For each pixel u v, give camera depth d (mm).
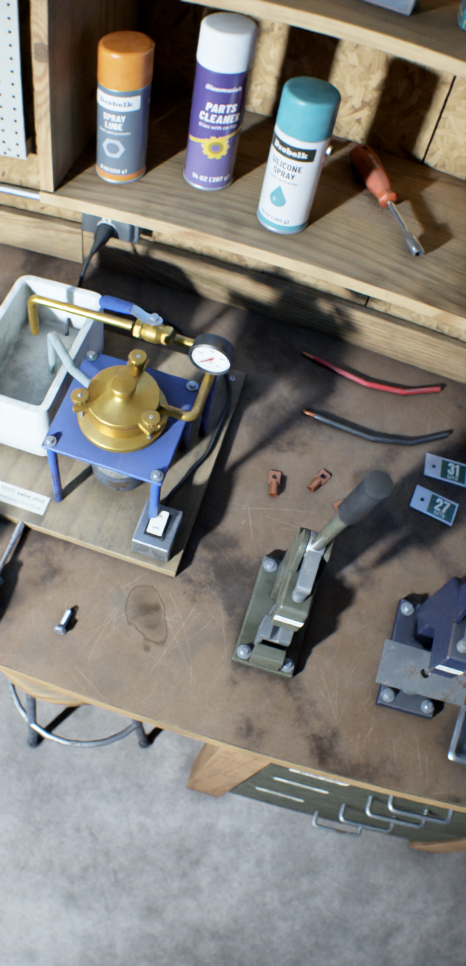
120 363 1078
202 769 1470
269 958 1674
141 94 802
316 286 1306
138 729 1740
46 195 901
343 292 1298
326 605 1149
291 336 1369
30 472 1172
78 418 1021
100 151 884
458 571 1198
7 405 1074
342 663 1111
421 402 1338
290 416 1292
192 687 1071
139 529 1105
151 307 1364
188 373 1286
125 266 1370
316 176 832
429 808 1252
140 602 1119
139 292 1377
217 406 1262
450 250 934
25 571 1119
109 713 1923
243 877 1767
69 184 910
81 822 1787
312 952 1690
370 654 1122
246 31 726
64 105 816
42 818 1779
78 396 977
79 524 1143
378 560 1192
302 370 1338
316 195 949
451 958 1701
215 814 1835
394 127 974
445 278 908
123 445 1008
